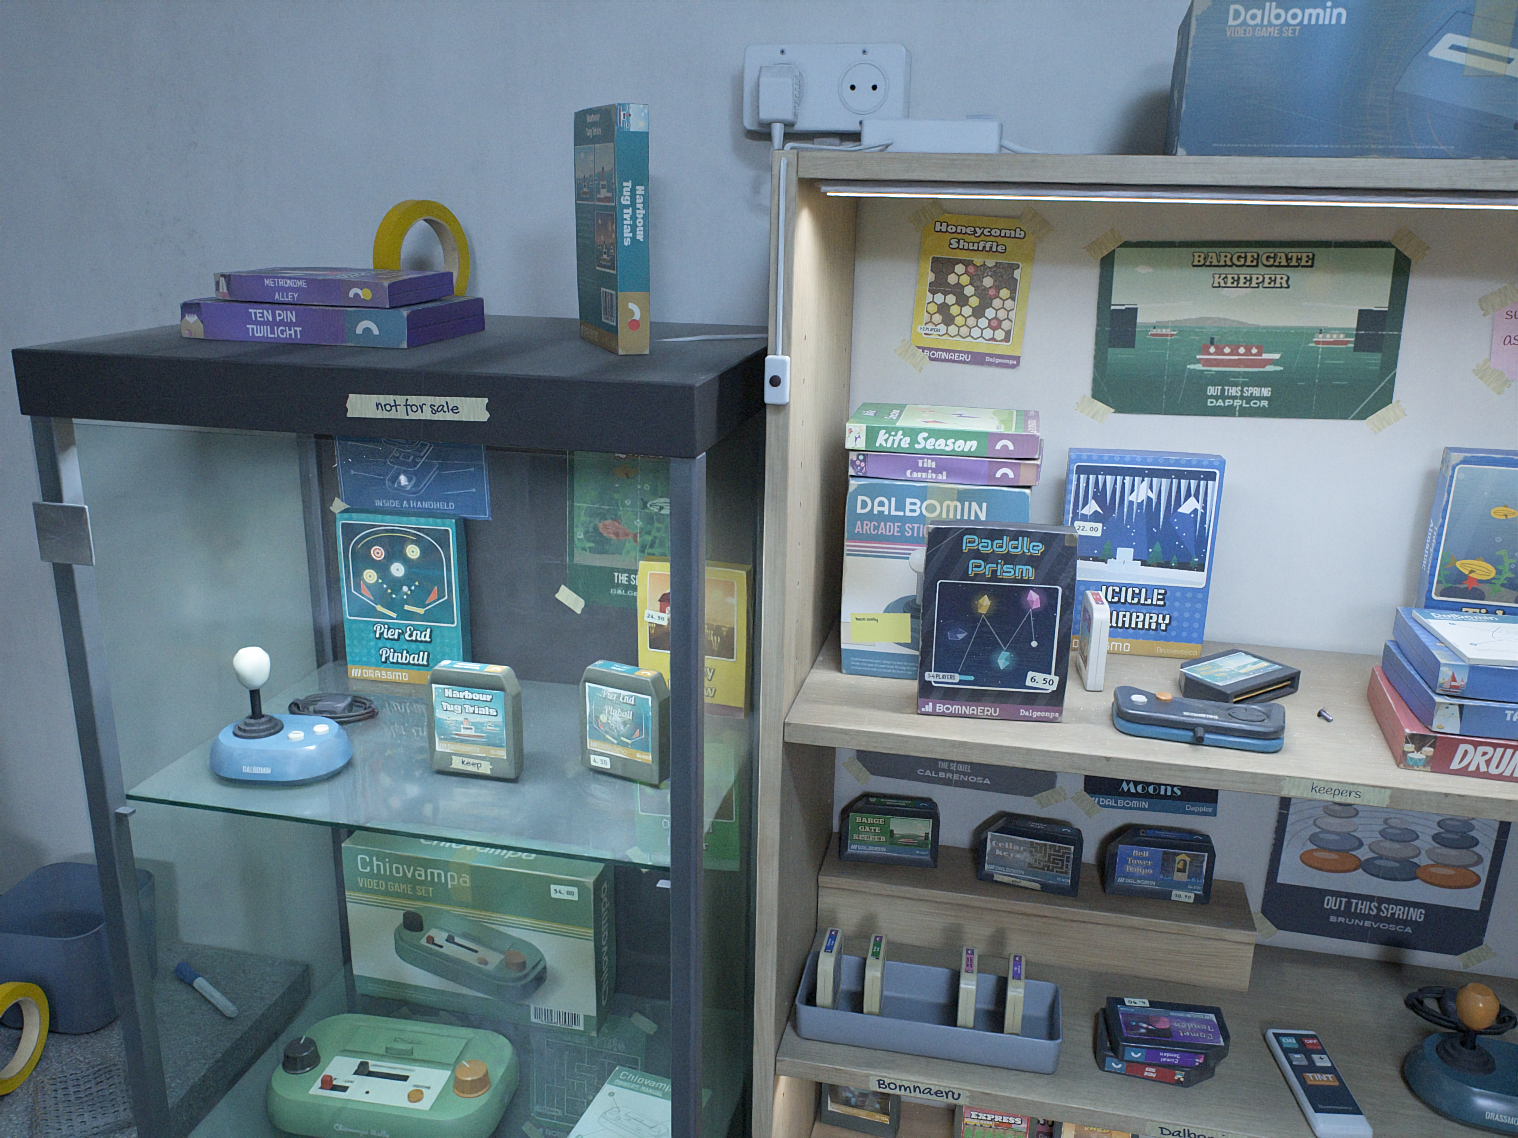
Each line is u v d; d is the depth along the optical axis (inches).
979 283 44.47
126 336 40.37
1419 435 42.75
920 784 50.38
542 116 47.51
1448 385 42.12
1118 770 36.67
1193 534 43.06
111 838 41.86
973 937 47.88
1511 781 35.38
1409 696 37.43
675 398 33.02
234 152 50.62
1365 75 31.63
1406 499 43.41
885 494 40.33
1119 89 42.95
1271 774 35.71
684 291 48.19
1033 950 47.48
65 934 60.00
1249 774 35.85
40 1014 53.29
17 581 58.95
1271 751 36.89
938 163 33.03
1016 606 37.80
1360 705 40.58
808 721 38.56
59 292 54.17
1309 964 47.85
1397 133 31.78
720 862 53.32
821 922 49.15
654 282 48.35
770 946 40.75
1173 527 43.11
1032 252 43.81
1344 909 47.92
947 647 38.42
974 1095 40.90
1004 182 33.73
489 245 49.37
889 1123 52.22
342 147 49.57
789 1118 46.51
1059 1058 42.39
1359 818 46.79
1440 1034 41.86
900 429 40.02
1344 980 46.92
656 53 45.96
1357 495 43.72
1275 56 31.99
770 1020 41.54
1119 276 43.37
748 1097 56.47
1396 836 46.69
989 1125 50.49
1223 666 41.49
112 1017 56.00
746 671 48.89
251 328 39.62
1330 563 44.55
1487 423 42.18
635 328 37.94
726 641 48.65
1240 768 35.94
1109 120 43.29
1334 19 31.47
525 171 48.24
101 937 54.48
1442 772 35.82
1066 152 43.87
